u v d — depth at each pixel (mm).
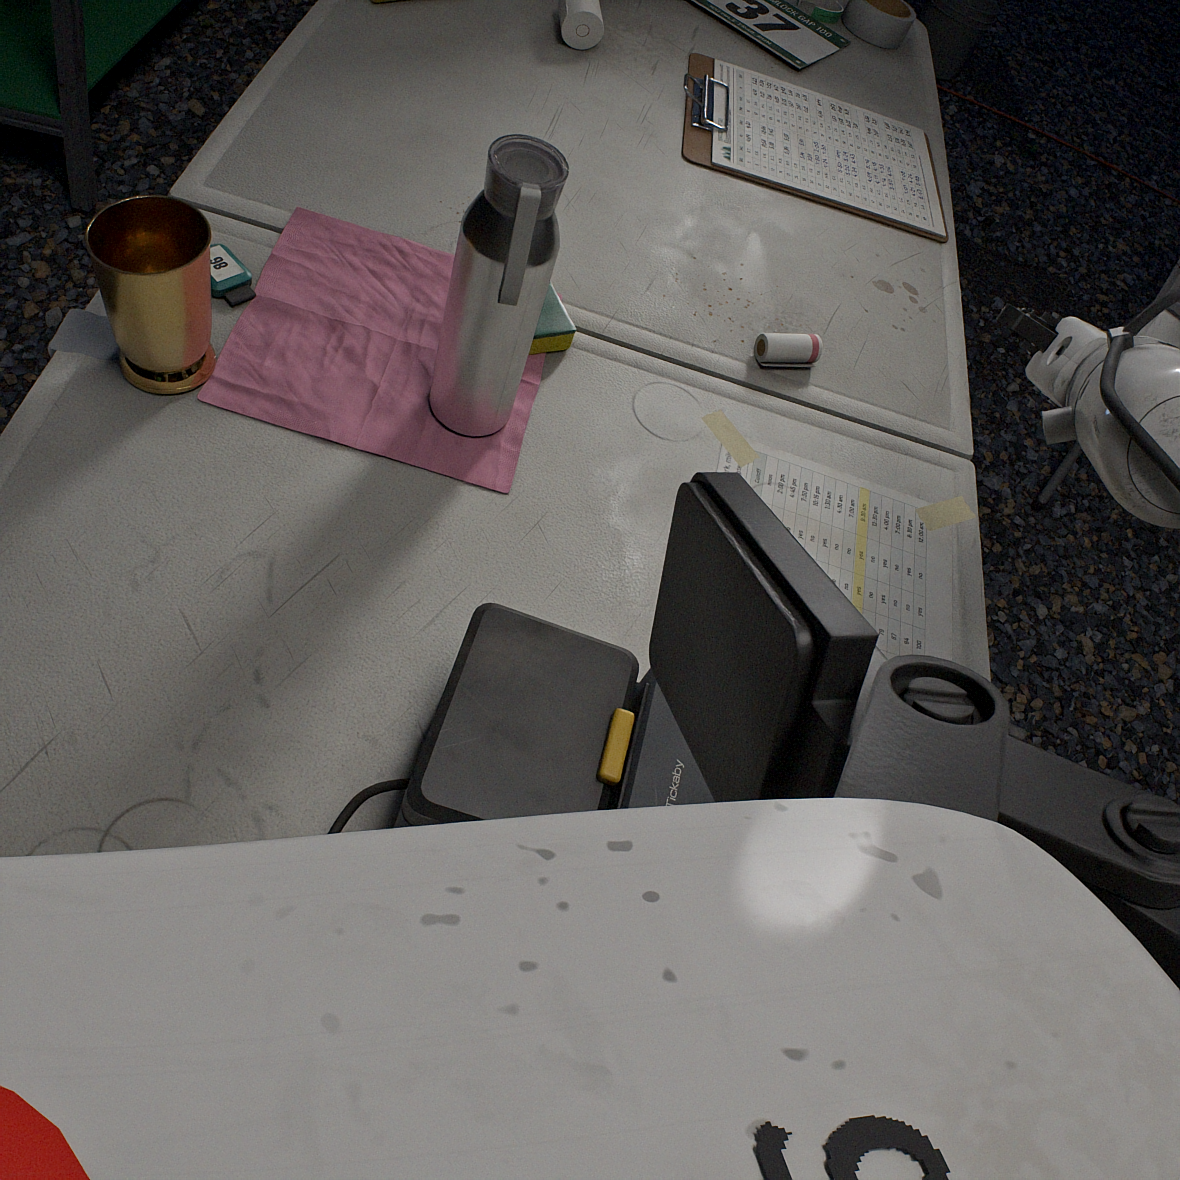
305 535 666
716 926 52
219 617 619
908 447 876
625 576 720
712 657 112
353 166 873
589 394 806
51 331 1585
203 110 1958
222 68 2060
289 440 702
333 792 581
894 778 77
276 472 685
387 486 704
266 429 702
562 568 708
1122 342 473
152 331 636
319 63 941
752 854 58
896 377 923
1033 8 3622
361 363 753
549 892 53
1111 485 425
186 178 811
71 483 639
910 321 975
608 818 60
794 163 1056
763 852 58
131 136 1870
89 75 1614
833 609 94
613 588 711
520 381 787
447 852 55
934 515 838
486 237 594
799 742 96
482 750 510
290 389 724
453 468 726
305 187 842
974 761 80
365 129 904
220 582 631
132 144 1858
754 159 1039
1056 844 81
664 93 1072
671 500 770
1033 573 1906
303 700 605
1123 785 88
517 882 54
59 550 613
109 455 657
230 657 607
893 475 852
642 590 717
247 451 688
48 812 532
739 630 105
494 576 689
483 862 55
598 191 948
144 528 636
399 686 627
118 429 669
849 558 787
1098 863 80
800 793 96
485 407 715
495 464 739
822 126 1114
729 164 1021
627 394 817
